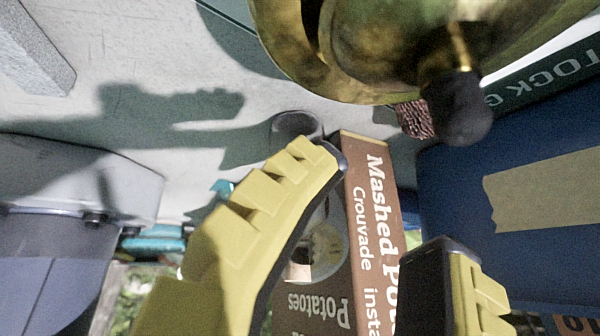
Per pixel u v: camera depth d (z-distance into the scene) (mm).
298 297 202
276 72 144
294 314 203
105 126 197
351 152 190
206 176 288
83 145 224
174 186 319
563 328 157
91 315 238
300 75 88
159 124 193
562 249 137
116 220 259
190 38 125
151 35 124
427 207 204
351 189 177
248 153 236
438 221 193
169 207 410
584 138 142
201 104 171
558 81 151
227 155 240
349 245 161
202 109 176
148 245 475
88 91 161
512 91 157
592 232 131
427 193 207
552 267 138
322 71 86
